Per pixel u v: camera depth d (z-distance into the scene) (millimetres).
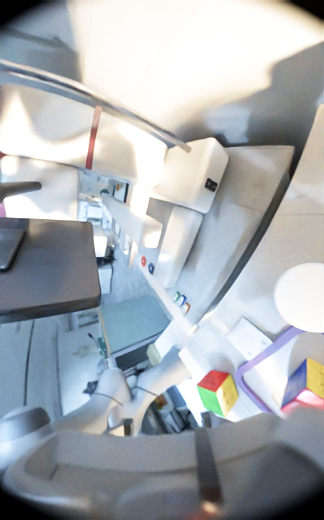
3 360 1114
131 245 348
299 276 83
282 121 165
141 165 294
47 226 145
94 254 149
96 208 6082
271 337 143
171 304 499
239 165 249
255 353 152
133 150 263
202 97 187
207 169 235
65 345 3141
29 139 146
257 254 162
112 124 208
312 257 108
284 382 119
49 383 2122
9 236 101
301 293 82
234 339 182
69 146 192
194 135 352
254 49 68
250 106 167
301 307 81
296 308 84
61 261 120
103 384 324
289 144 214
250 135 253
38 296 85
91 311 6510
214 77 133
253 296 167
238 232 271
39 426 104
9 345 1357
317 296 72
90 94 112
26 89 97
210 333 232
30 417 105
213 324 226
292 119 148
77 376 2572
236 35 58
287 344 125
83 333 3701
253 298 167
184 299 414
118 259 3809
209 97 182
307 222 110
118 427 77
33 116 129
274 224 141
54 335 3862
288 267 130
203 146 219
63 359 2788
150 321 1565
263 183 215
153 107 257
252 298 168
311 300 75
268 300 150
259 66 87
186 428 1225
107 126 206
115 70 121
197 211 321
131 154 266
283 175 185
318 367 87
